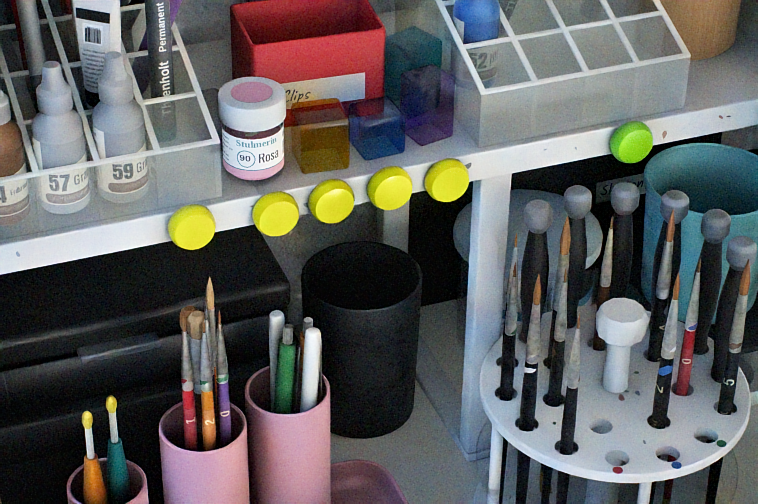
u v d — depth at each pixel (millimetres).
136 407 1004
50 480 1016
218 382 930
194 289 998
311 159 955
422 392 1146
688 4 1025
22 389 978
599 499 1018
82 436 1001
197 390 943
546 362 1003
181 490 954
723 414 966
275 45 949
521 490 977
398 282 1110
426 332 1196
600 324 951
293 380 971
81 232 896
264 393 1003
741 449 1106
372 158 956
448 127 983
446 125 985
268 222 920
